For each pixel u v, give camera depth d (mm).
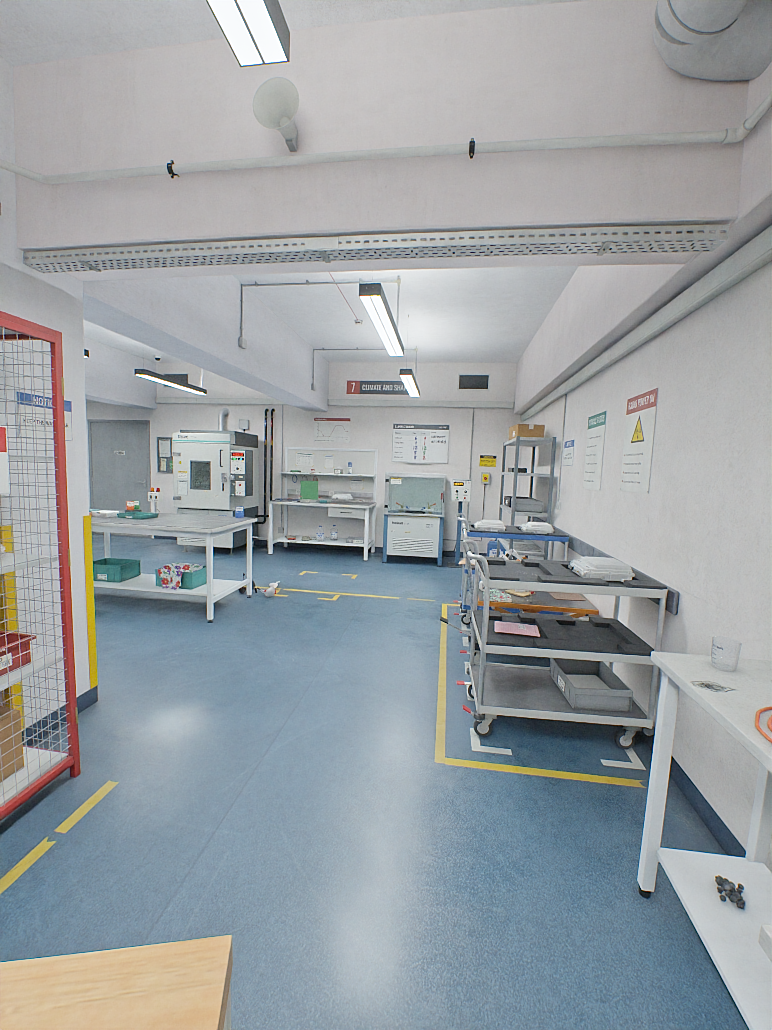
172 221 1825
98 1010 377
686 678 1239
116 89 1804
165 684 2773
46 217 1904
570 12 1541
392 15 1613
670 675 1301
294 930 1320
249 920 1344
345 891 1452
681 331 2181
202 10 1612
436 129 1644
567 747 2273
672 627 2135
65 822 1678
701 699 1139
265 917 1355
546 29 1557
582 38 1544
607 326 2826
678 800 1912
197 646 3368
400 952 1268
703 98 1509
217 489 6517
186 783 1920
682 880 1321
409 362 7022
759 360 1607
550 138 1592
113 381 6681
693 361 2060
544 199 1615
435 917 1375
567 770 2094
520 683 2555
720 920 1198
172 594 4660
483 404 6873
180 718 2411
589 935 1330
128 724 2334
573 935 1329
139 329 3025
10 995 383
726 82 1494
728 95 1497
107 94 1811
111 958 419
